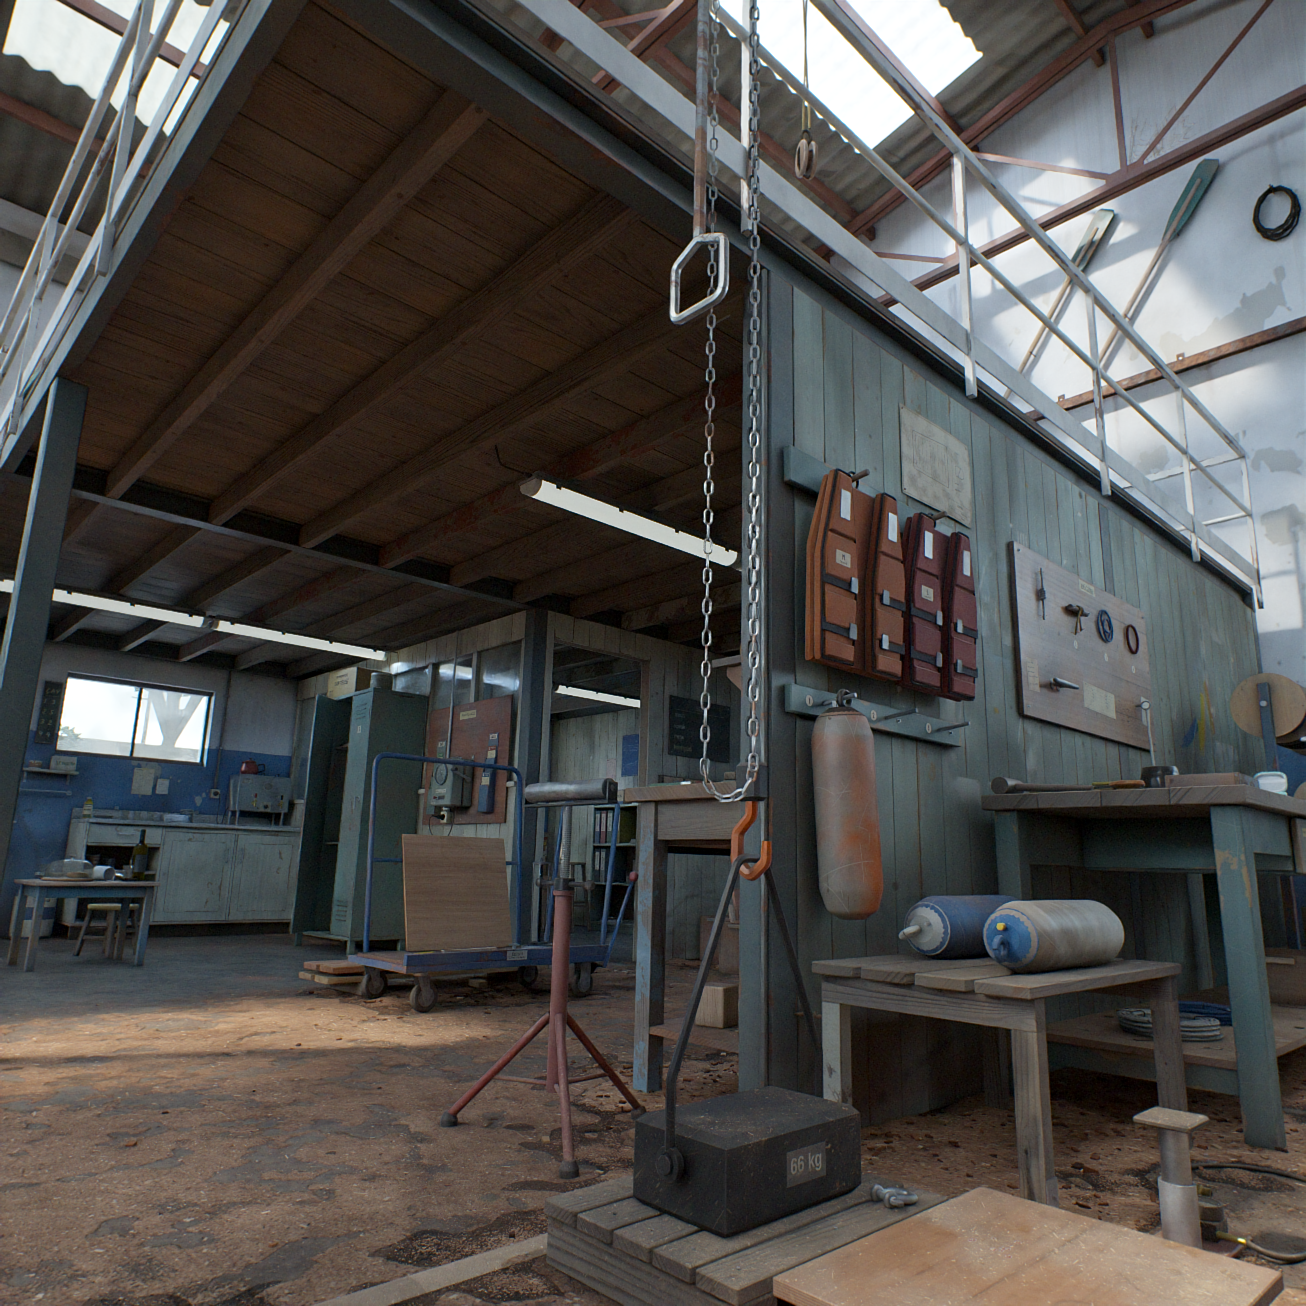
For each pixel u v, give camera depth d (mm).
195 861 7073
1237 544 5866
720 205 2377
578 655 7326
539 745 5607
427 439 3769
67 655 7148
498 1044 3189
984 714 2927
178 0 2384
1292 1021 2860
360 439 3785
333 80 2041
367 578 5258
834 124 2724
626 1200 1466
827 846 2134
